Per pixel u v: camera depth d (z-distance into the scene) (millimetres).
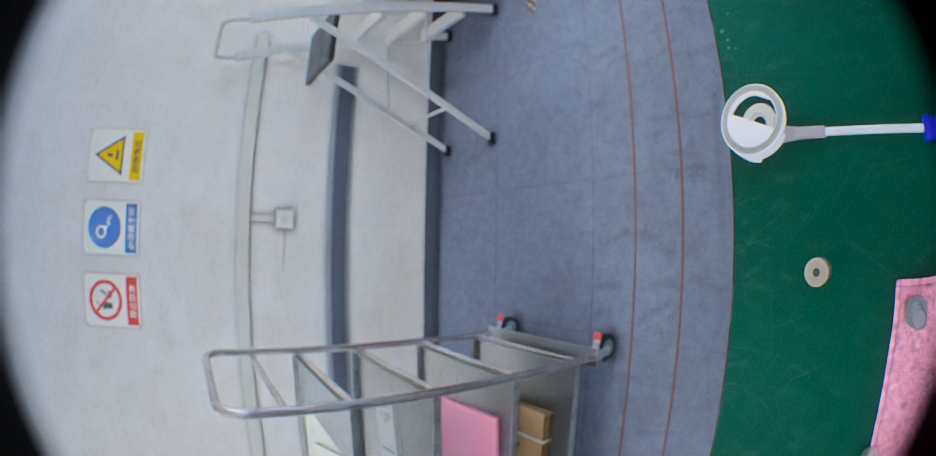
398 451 1250
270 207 1942
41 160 1219
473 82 2264
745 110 432
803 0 348
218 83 1777
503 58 2070
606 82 1573
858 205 318
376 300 2247
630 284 1471
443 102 1943
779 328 390
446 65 2487
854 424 288
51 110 1237
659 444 1300
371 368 1420
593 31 1617
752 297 422
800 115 374
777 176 402
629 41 1478
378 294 2255
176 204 1670
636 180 1467
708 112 1233
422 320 2399
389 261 2298
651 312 1393
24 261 1154
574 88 1704
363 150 2225
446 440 1485
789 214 389
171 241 1653
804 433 339
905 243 267
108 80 1427
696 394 1217
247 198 1862
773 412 379
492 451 1277
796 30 363
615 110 1541
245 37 1842
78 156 1355
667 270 1354
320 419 1203
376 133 2268
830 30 326
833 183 344
